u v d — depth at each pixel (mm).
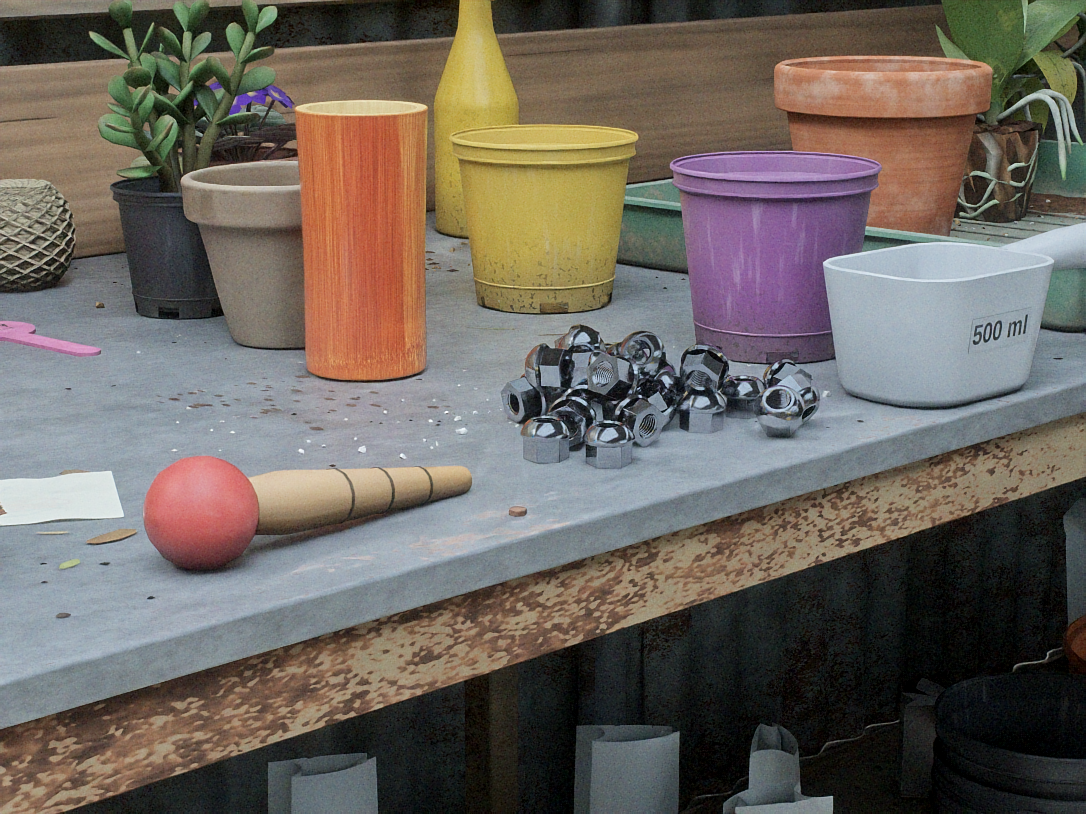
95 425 1123
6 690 767
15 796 783
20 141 1566
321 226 1200
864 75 1488
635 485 1009
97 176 1615
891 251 1218
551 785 2271
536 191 1378
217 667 837
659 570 1004
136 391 1198
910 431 1111
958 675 2751
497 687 1951
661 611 1010
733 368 1250
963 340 1139
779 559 1063
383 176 1189
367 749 2090
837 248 1246
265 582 871
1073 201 1841
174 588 864
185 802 1938
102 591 861
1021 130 1726
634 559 991
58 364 1265
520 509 960
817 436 1097
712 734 2432
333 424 1124
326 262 1204
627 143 1394
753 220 1232
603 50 1953
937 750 1778
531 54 1894
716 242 1249
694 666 2401
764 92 2111
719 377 1100
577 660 2251
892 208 1524
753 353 1259
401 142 1190
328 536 932
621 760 1823
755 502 1034
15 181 1516
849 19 2181
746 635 2455
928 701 2331
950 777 1723
